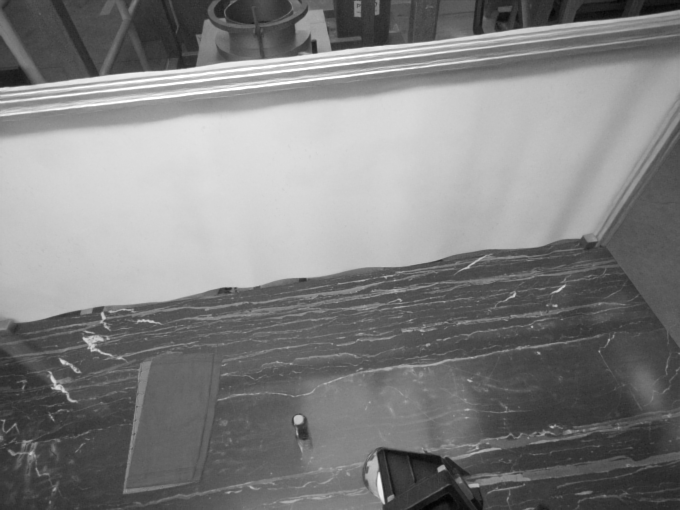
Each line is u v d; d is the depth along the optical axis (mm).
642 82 805
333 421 878
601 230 1107
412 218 983
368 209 954
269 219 935
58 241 887
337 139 796
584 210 1073
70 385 950
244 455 844
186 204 867
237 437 866
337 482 808
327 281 1098
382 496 470
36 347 1013
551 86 781
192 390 922
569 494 781
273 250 1016
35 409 920
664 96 835
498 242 1121
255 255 1010
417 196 931
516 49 670
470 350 964
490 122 822
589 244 1118
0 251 884
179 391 922
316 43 1994
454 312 1027
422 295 1060
